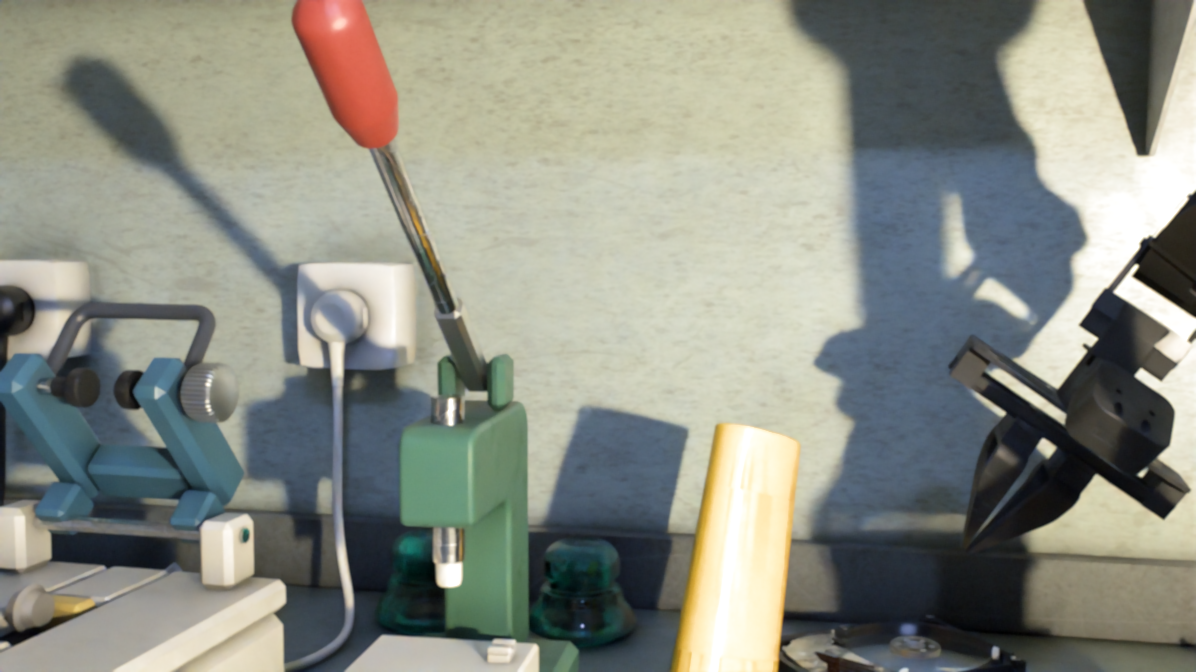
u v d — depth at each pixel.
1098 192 0.875
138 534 0.725
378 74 0.517
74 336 0.748
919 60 0.893
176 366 0.687
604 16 0.939
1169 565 0.870
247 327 1.021
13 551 0.733
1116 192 0.872
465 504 0.654
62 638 0.620
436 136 0.974
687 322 0.944
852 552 0.915
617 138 0.944
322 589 1.005
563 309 0.964
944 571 0.902
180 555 1.033
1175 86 0.859
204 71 1.012
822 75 0.908
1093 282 0.880
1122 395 0.633
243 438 1.030
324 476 1.017
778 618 0.725
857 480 0.926
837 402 0.925
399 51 0.975
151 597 0.690
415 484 0.657
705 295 0.939
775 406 0.935
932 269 0.903
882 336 0.914
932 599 0.906
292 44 0.994
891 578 0.911
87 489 0.758
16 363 0.706
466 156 0.970
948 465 0.911
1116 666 0.831
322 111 0.993
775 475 0.720
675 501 0.957
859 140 0.907
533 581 0.969
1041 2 0.873
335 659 0.840
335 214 0.997
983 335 0.899
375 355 0.949
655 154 0.939
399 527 0.989
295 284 1.009
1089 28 0.868
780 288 0.927
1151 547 0.886
